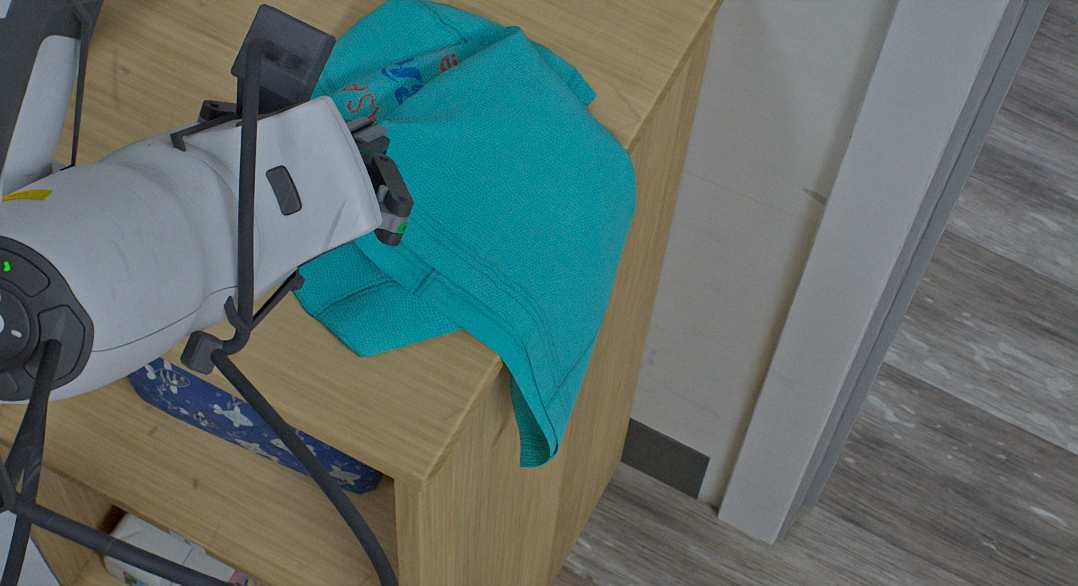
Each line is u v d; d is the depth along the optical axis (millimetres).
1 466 625
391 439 1040
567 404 1148
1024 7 1194
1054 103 2169
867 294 1443
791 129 1343
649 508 1911
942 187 1341
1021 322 2033
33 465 807
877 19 1205
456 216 1079
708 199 1468
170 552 1698
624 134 1141
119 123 1125
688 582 1876
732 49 1303
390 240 970
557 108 1102
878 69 1225
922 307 2035
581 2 1185
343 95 1106
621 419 1785
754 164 1400
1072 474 1953
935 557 1903
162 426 1441
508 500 1387
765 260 1499
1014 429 1974
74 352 741
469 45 1128
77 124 812
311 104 841
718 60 1320
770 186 1413
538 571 1726
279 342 1064
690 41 1176
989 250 2073
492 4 1180
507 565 1529
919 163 1283
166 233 782
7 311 735
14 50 706
